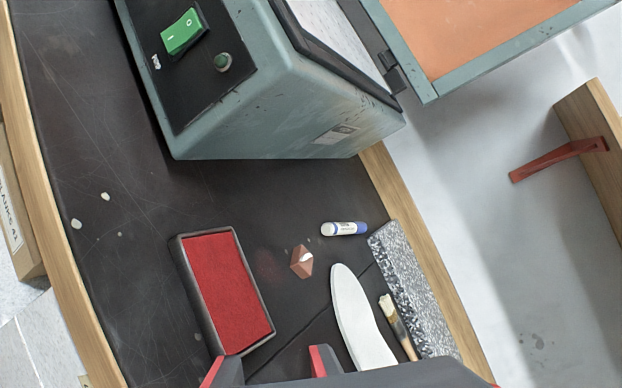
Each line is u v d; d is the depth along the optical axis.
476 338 0.702
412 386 0.066
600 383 0.612
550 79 0.621
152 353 0.209
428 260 0.738
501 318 0.706
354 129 0.454
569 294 0.636
